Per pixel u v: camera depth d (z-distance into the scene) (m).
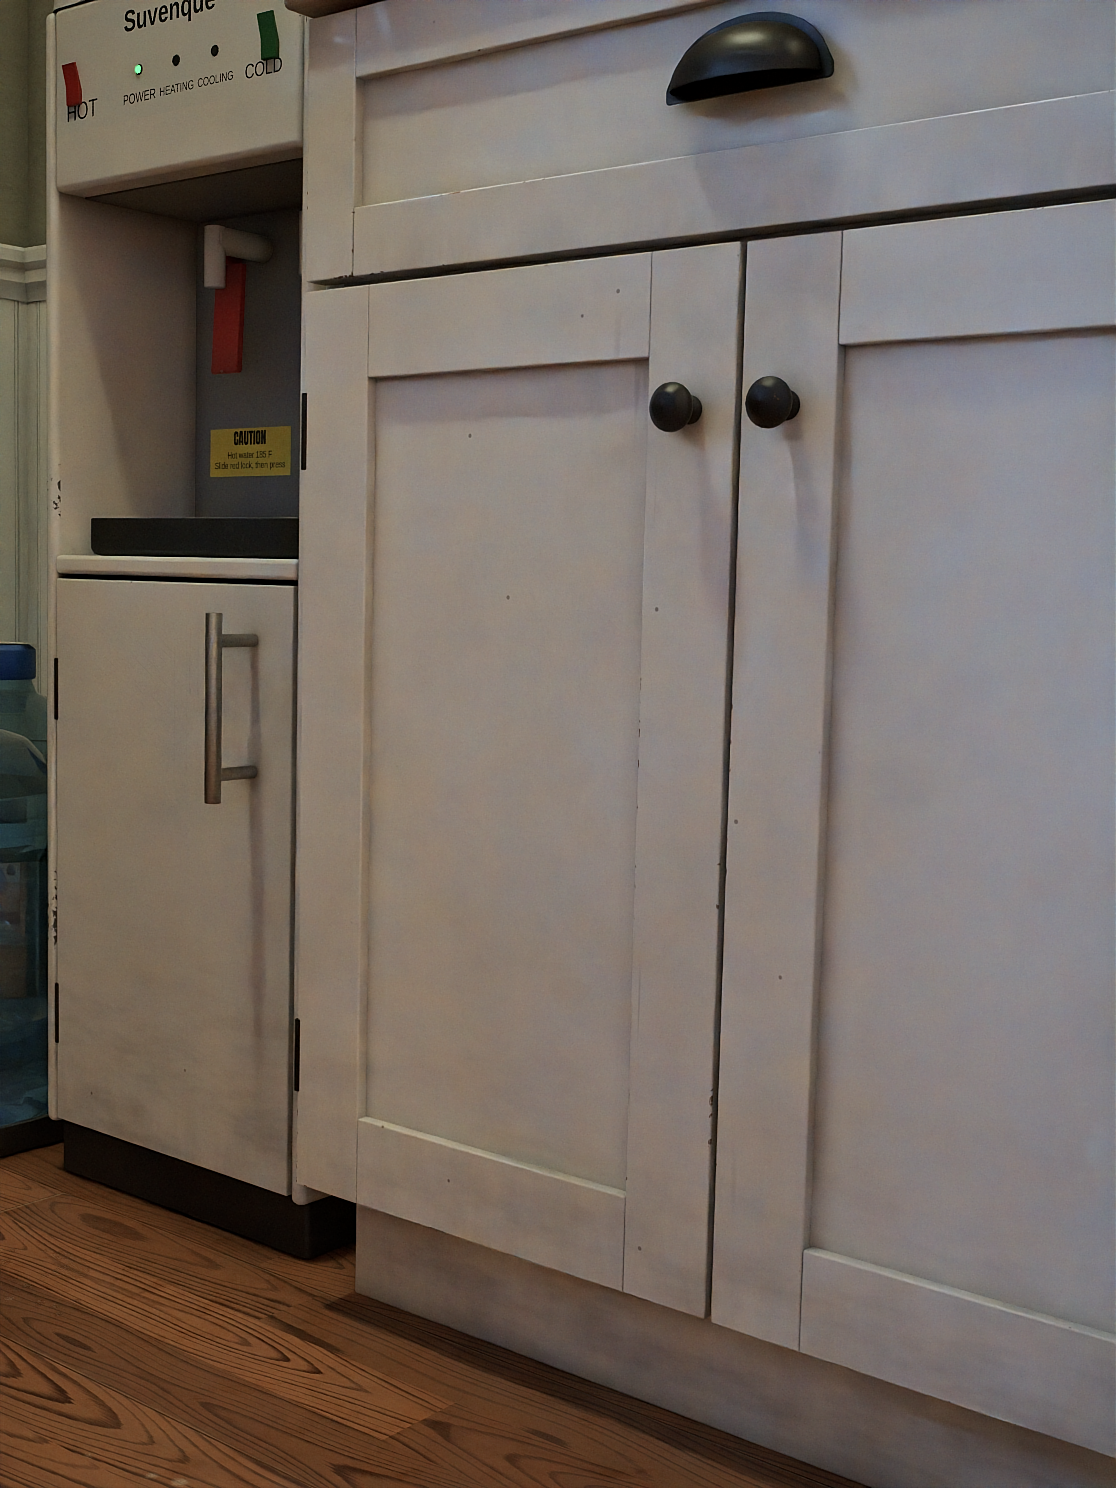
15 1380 1.116
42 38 2.077
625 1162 1.052
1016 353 0.871
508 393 1.074
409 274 1.126
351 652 1.159
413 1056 1.156
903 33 0.899
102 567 1.405
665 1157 1.023
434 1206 1.141
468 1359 1.162
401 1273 1.234
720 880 0.990
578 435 1.043
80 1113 1.464
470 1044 1.124
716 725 0.984
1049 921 0.877
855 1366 0.952
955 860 0.907
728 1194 0.997
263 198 1.419
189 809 1.355
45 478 2.112
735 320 0.962
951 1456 0.975
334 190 1.145
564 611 1.057
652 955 1.021
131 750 1.395
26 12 2.091
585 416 1.039
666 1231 1.026
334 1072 1.192
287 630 1.276
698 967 1.001
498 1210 1.107
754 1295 0.990
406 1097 1.162
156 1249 1.336
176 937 1.374
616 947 1.047
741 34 0.924
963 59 0.880
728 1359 1.065
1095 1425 0.869
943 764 0.908
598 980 1.057
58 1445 1.035
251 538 1.315
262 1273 1.296
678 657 0.997
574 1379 1.137
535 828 1.080
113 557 1.397
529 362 1.053
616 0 0.999
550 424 1.055
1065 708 0.866
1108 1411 0.864
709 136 0.975
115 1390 1.106
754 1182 0.986
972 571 0.892
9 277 2.083
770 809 0.965
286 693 1.280
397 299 1.116
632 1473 1.019
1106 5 0.834
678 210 0.981
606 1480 1.010
